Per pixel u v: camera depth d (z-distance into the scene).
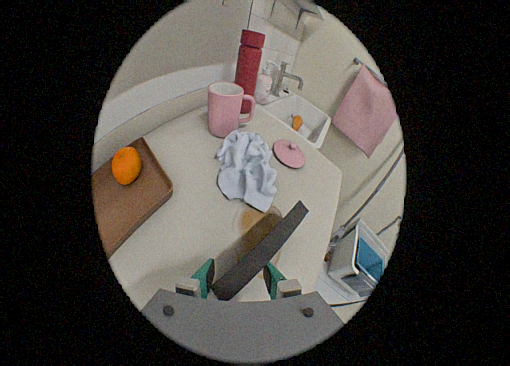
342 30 0.426
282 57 0.581
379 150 0.586
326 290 0.838
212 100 0.247
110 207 0.149
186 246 0.164
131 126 0.224
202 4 0.188
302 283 0.162
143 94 0.221
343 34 0.436
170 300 0.053
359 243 0.759
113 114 0.178
